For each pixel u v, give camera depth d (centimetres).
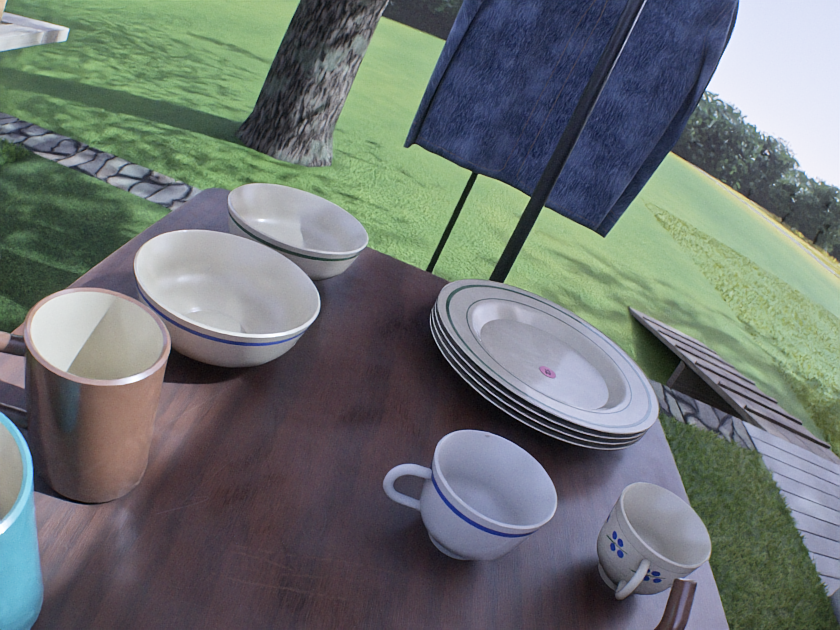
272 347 41.9
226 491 34.9
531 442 53.3
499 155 113.1
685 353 418.7
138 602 25.7
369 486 40.7
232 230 55.9
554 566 40.6
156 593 26.7
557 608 37.1
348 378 50.5
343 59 466.3
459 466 41.0
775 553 184.7
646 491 43.1
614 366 65.8
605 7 98.9
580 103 84.3
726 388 353.4
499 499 41.3
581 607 37.8
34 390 25.1
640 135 105.5
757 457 249.8
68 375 24.2
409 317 64.1
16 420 27.7
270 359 43.4
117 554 27.5
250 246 51.0
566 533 44.3
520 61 102.2
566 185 112.0
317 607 30.5
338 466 41.2
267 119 487.5
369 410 48.0
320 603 30.9
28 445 28.7
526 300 71.1
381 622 31.3
